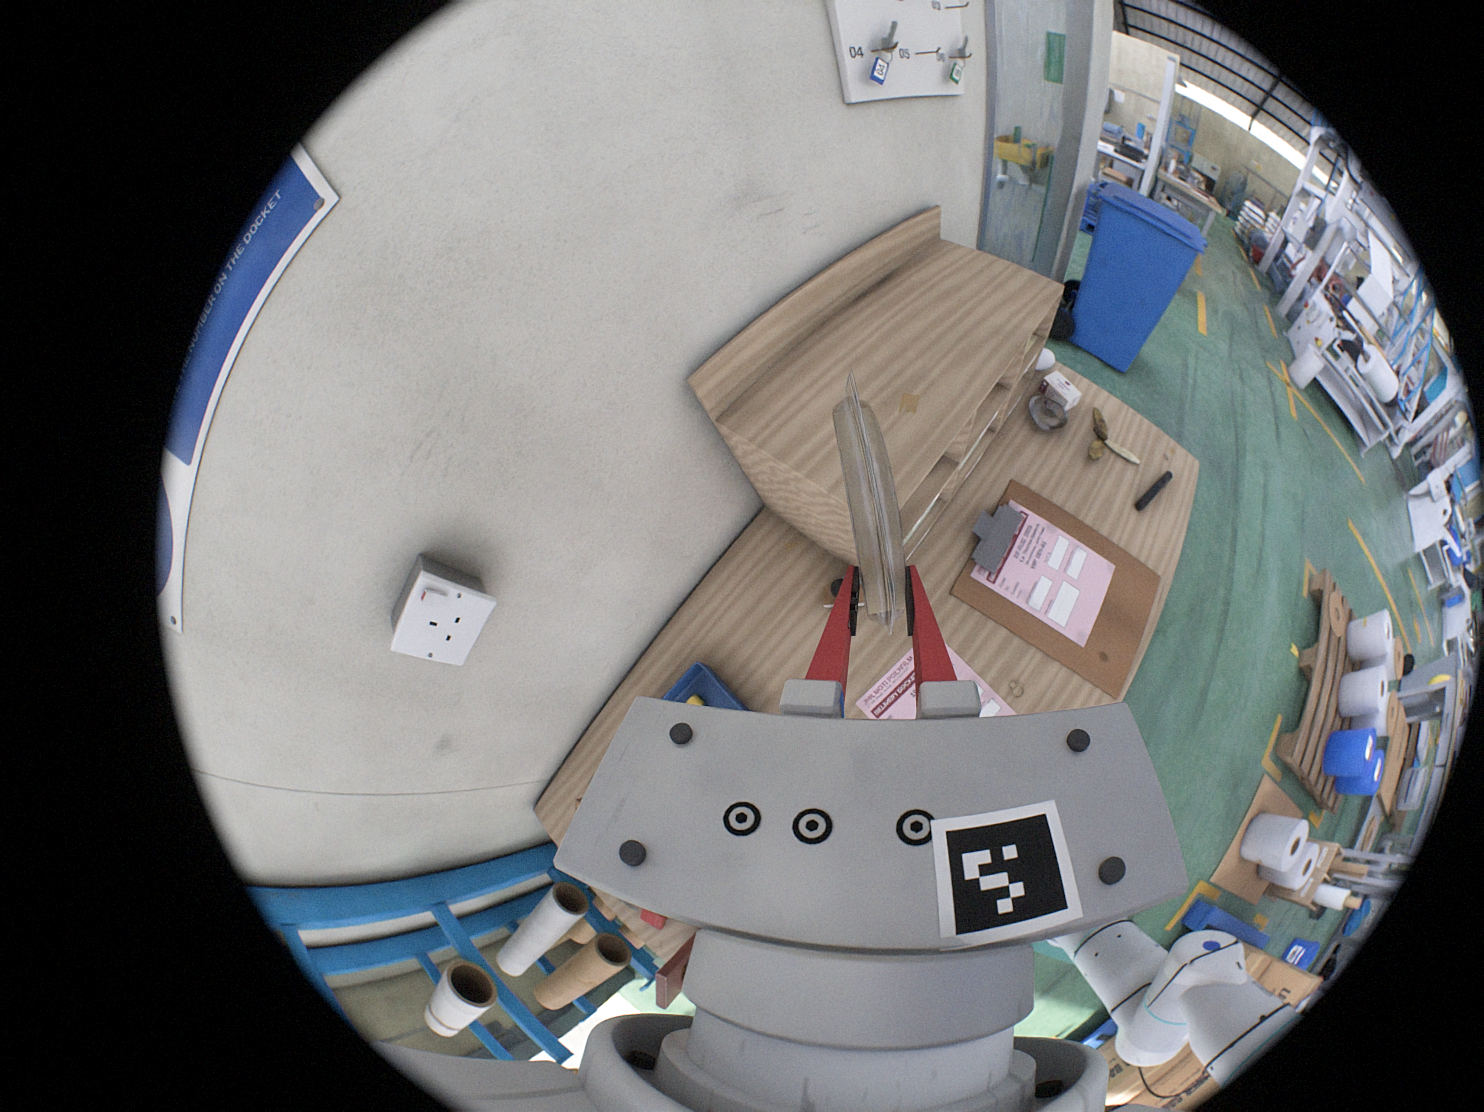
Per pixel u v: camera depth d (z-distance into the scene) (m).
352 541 0.136
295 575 0.087
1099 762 0.065
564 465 0.297
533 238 0.150
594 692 0.523
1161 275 0.884
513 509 0.272
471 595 0.234
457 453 0.199
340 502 0.117
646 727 0.088
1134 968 0.181
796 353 0.420
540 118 0.081
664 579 0.529
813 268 0.380
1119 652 0.453
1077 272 1.826
